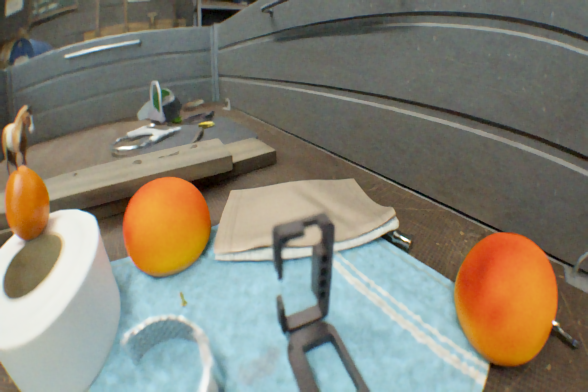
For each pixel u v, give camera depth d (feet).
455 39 0.805
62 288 0.233
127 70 2.659
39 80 1.604
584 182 0.363
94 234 0.404
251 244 0.672
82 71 2.152
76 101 2.156
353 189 1.049
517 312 0.267
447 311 0.467
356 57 1.287
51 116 1.857
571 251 0.400
